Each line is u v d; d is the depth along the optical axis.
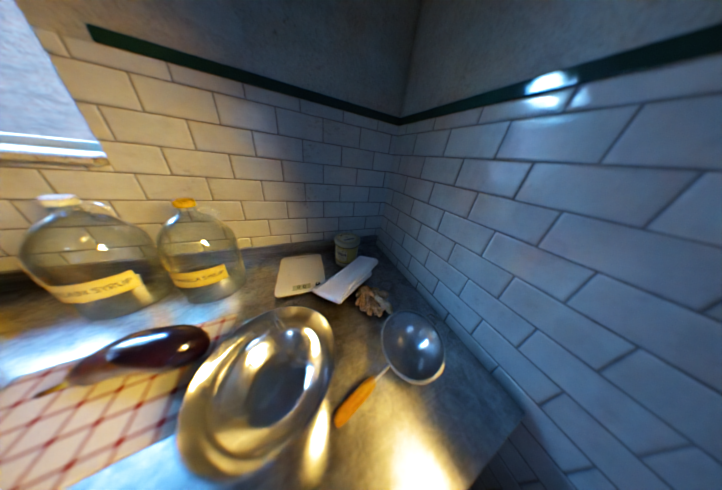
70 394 0.270
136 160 0.409
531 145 0.294
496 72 0.336
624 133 0.211
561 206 0.267
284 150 0.529
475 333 0.423
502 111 0.330
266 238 0.641
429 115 0.499
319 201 0.663
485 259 0.387
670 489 0.203
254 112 0.458
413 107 0.569
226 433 0.240
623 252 0.219
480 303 0.405
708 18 0.164
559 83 0.255
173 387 0.292
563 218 0.266
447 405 0.318
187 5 0.340
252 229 0.604
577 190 0.250
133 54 0.339
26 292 0.415
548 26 0.265
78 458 0.220
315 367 0.334
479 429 0.294
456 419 0.302
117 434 0.241
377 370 0.356
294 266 0.612
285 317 0.376
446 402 0.322
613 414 0.237
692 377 0.186
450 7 0.415
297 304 0.482
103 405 0.264
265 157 0.518
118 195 0.424
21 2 0.275
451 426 0.292
